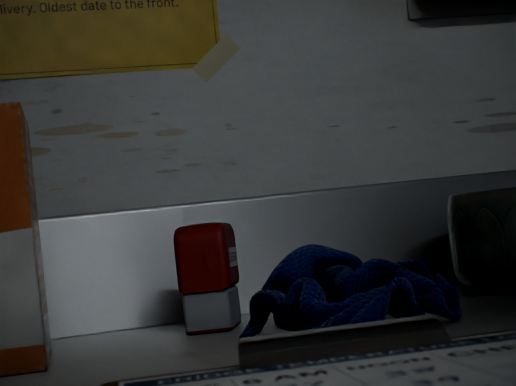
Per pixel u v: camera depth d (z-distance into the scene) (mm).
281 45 959
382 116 978
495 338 487
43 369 622
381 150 976
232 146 941
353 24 977
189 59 935
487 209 806
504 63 1012
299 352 489
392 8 987
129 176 917
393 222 942
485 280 813
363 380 401
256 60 952
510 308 693
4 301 620
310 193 925
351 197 934
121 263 881
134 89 923
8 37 898
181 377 472
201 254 756
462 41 1003
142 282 884
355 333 500
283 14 961
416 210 948
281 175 951
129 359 638
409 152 982
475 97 1002
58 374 599
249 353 488
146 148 922
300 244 920
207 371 498
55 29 908
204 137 936
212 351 631
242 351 490
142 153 921
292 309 655
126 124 919
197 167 932
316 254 702
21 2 903
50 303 865
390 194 943
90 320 872
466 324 623
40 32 905
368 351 490
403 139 982
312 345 493
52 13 909
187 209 897
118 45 921
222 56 942
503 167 1005
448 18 1001
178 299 891
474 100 1002
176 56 933
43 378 587
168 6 934
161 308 887
